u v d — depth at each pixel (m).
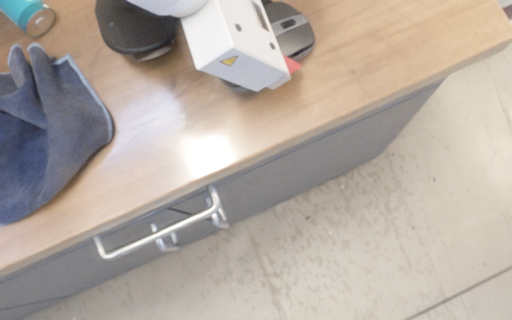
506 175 1.352
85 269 0.874
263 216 1.348
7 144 0.467
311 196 1.357
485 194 1.342
